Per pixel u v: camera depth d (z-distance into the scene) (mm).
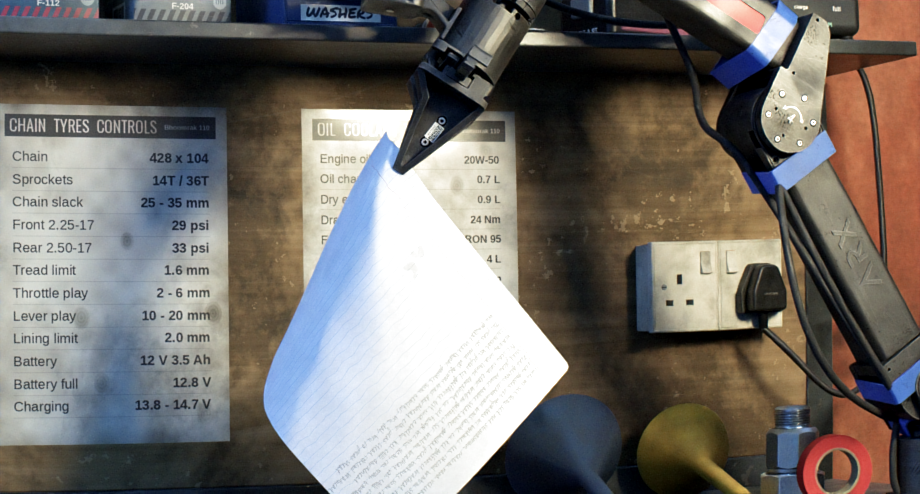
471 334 1563
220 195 1818
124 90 1810
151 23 1648
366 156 1857
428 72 1568
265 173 1831
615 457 1792
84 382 1763
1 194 1769
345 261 1580
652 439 1832
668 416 1835
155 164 1807
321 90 1855
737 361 1924
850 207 1627
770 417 1925
